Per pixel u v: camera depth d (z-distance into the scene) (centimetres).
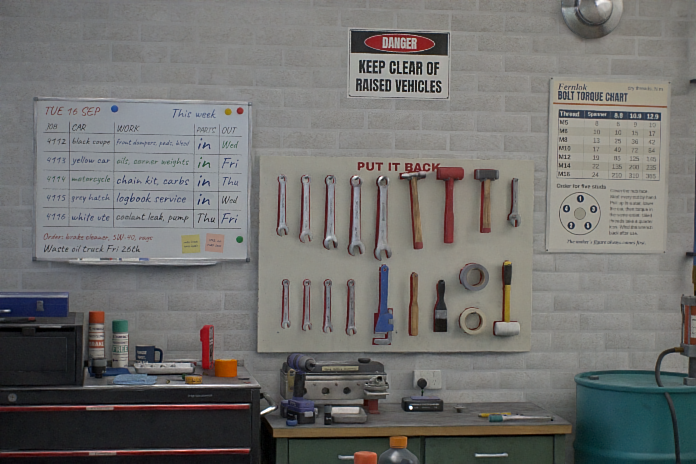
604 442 622.7
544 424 609.1
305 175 650.4
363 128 657.0
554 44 669.3
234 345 651.3
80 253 638.0
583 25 668.7
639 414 615.2
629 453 616.6
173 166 643.0
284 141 651.6
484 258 664.5
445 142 663.0
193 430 584.7
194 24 643.8
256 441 588.6
